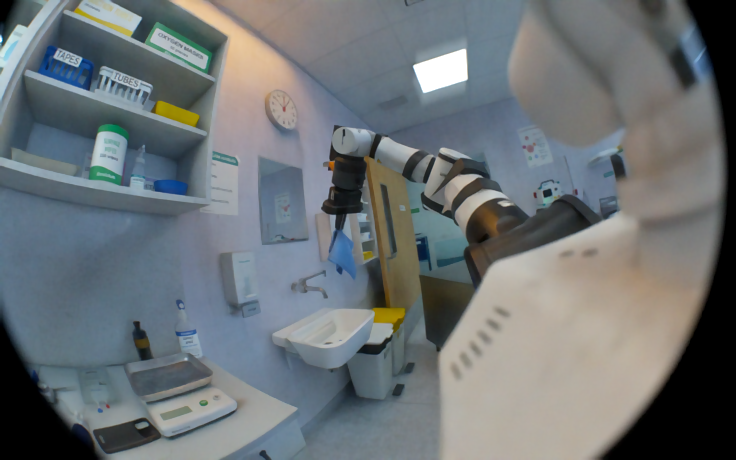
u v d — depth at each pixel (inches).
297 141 62.08
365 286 76.14
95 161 12.31
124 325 14.53
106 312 13.00
